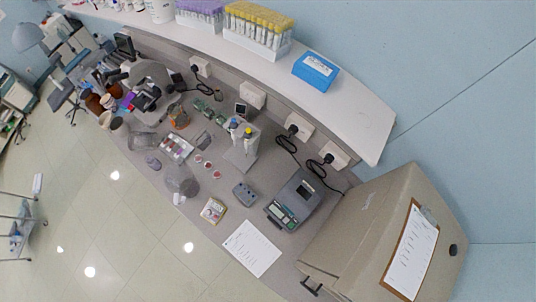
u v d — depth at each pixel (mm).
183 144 838
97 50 1218
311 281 759
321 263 540
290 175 845
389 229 347
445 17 126
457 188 354
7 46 1084
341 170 816
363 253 375
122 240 1616
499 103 135
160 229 1642
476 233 353
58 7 1060
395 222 350
